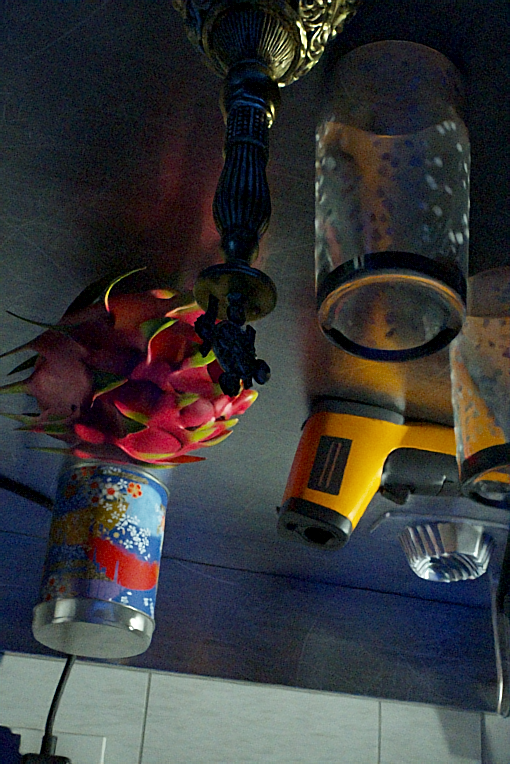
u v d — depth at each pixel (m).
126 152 0.391
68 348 0.429
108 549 0.614
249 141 0.265
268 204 0.260
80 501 0.627
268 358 0.522
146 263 0.453
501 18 0.330
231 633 0.778
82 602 0.596
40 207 0.421
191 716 0.748
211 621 0.776
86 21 0.336
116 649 0.643
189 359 0.426
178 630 0.764
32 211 0.424
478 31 0.335
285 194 0.410
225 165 0.265
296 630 0.799
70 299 0.480
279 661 0.783
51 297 0.479
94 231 0.434
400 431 0.560
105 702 0.729
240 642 0.778
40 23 0.337
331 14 0.293
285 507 0.525
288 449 0.614
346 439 0.544
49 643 0.635
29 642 0.719
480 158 0.388
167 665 0.750
